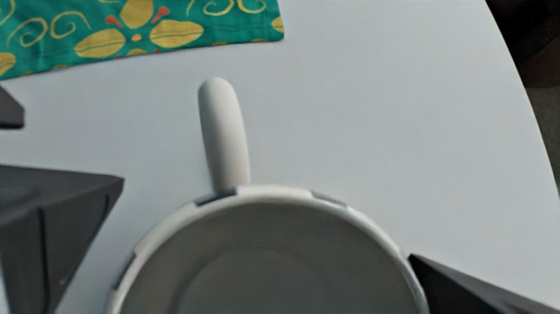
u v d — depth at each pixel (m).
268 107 0.186
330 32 0.206
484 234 0.187
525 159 0.207
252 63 0.191
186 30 0.190
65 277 0.071
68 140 0.162
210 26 0.193
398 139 0.193
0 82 0.163
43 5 0.180
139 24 0.186
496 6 1.001
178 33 0.188
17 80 0.165
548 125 1.235
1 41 0.169
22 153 0.156
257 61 0.192
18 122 0.066
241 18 0.198
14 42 0.170
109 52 0.178
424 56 0.214
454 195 0.190
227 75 0.187
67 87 0.170
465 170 0.196
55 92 0.168
